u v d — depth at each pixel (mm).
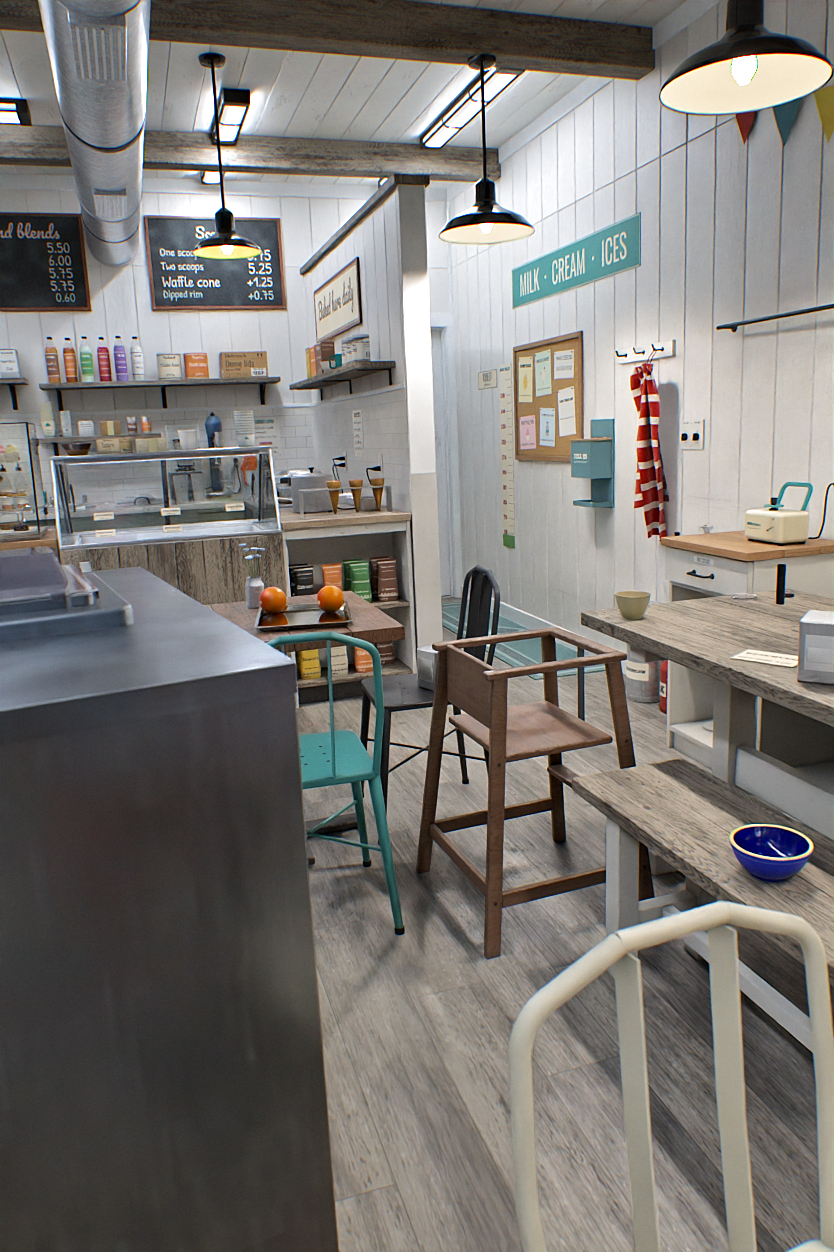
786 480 3396
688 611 2618
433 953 2264
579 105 4543
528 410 5488
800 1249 914
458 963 2217
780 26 3159
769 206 3320
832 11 2928
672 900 2142
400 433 4353
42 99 4362
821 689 1824
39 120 4645
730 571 3071
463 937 2330
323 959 2258
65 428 5763
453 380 6656
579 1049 1890
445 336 6601
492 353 5953
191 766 831
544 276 5113
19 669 875
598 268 4537
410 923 2407
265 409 6286
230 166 5054
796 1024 1702
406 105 4692
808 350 3213
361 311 4826
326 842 2908
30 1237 834
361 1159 1624
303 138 5130
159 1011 857
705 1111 1701
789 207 3222
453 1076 1827
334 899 2549
